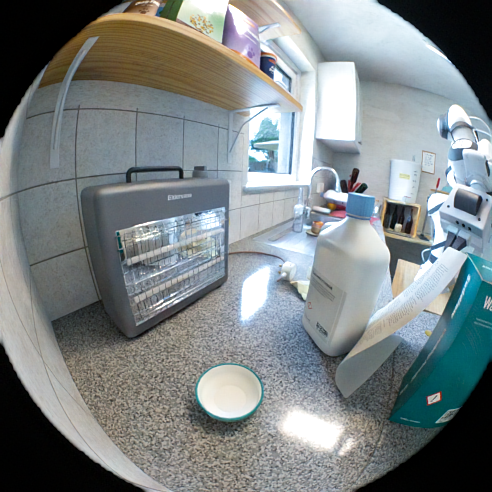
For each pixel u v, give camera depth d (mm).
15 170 156
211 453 156
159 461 126
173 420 194
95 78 258
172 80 368
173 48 233
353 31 859
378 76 1478
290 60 1144
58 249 310
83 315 350
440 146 1425
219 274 476
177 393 237
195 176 431
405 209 1858
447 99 1123
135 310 306
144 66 277
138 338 327
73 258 344
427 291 207
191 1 175
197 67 318
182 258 380
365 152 1953
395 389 224
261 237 928
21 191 209
